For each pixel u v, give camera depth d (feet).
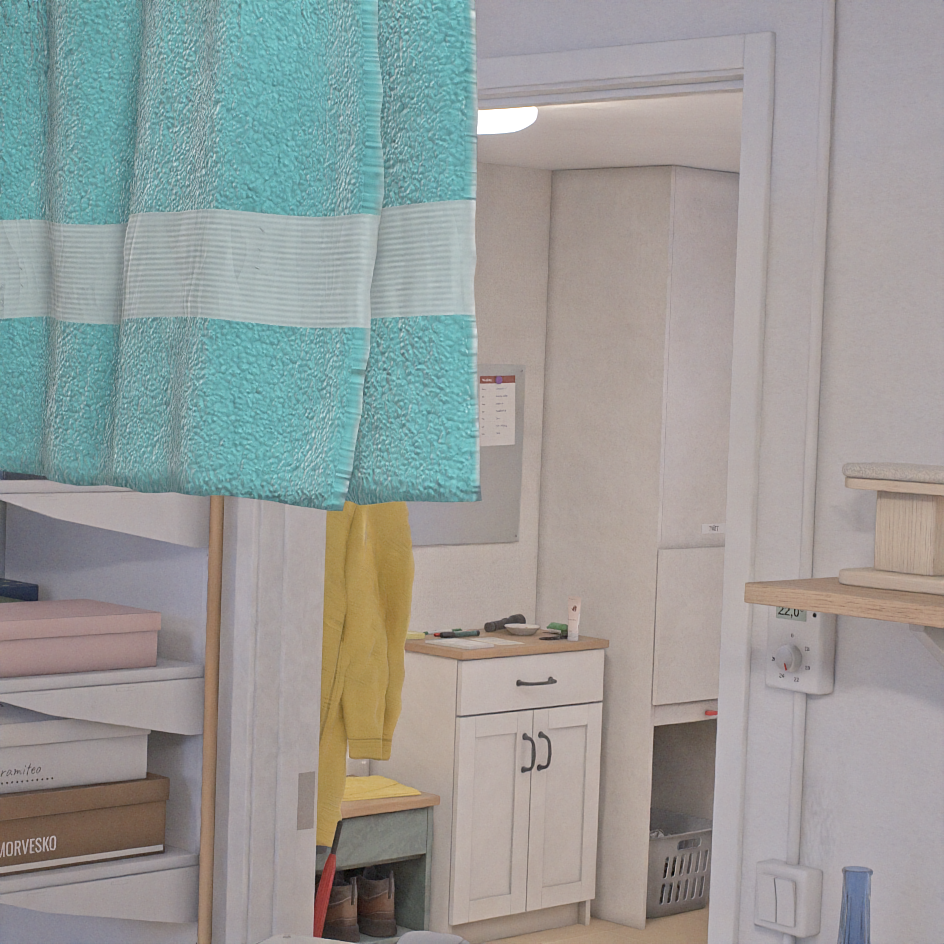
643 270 22.996
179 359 3.632
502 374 23.552
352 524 14.115
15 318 4.053
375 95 3.426
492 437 23.509
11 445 4.099
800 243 9.314
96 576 12.876
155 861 11.936
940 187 8.826
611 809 23.367
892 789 9.010
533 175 23.741
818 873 9.226
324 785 14.087
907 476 8.258
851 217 9.130
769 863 9.325
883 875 9.043
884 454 9.026
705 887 24.032
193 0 3.645
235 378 3.533
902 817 8.976
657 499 22.889
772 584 8.382
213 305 3.537
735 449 9.516
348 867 21.112
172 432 3.655
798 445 9.331
